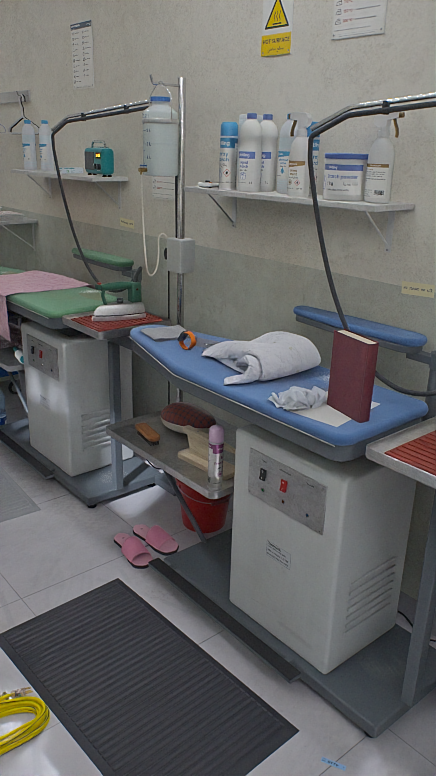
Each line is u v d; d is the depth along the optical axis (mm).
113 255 3288
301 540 1977
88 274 3690
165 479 3203
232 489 2226
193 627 2332
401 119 2001
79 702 1999
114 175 3279
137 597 2469
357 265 2242
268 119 2310
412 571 2335
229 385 2020
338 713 1992
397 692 1978
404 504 2036
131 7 2897
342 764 1827
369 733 1879
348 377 1777
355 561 1943
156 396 3406
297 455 1933
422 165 1979
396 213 2082
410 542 2315
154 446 2556
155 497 3185
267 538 2103
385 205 1933
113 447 3020
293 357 2066
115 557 2715
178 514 3044
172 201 2960
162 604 2444
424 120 1944
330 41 2139
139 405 3558
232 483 2290
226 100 2562
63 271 3916
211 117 2648
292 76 2288
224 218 2714
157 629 2309
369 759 1844
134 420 2759
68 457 3164
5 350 3681
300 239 2417
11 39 3813
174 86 2551
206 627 2333
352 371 1758
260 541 2134
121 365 3192
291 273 2487
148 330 2548
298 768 1812
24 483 3284
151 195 3074
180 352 2329
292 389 1898
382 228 2134
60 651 2196
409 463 1584
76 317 2857
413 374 2159
